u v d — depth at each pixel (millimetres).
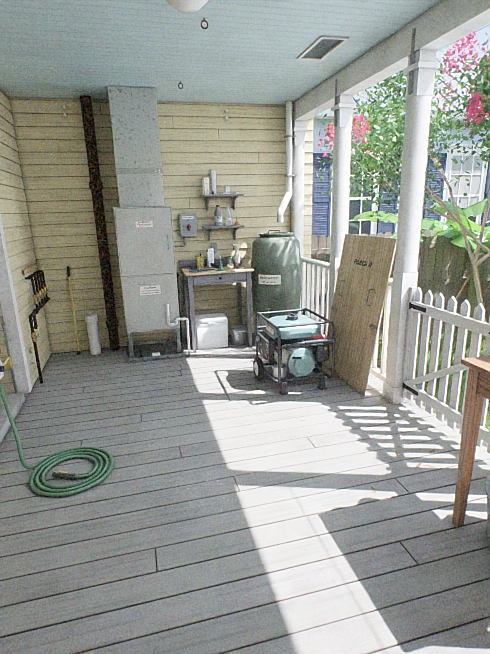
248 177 4629
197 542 1904
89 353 4555
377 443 2652
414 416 2975
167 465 2491
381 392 3375
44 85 3595
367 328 3322
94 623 1541
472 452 1835
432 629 1480
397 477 2318
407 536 1899
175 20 2457
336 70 3446
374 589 1642
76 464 2531
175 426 2943
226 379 3734
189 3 1790
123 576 1737
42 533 1988
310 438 2734
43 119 4011
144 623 1535
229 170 4556
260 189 4694
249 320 4524
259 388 3524
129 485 2319
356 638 1458
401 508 2077
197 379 3755
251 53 3012
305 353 3369
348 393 3376
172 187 4462
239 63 3209
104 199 4320
